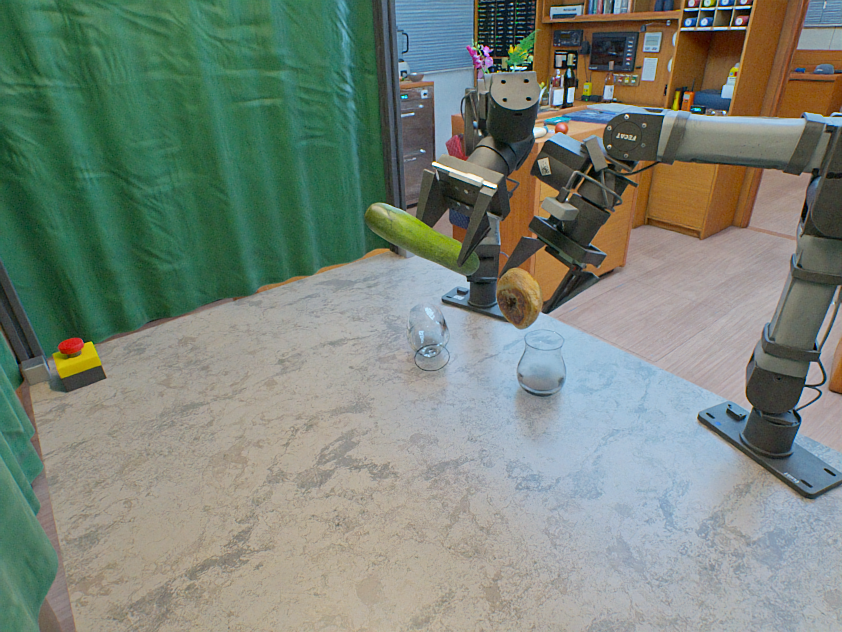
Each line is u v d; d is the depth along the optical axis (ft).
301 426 2.854
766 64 10.986
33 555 1.994
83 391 3.215
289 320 3.892
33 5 2.899
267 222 4.204
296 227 4.353
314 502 2.395
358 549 2.171
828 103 18.203
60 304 3.538
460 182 2.200
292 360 3.423
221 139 3.737
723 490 2.360
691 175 11.838
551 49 14.858
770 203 14.229
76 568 2.143
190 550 2.198
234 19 3.537
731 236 12.284
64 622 4.804
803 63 19.643
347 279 4.477
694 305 9.493
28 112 3.057
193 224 3.903
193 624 1.922
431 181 2.272
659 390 3.001
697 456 2.546
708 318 9.075
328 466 2.587
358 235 4.755
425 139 14.399
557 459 2.567
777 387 2.333
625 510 2.287
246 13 3.594
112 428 2.901
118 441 2.806
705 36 11.730
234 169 3.905
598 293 10.048
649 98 13.122
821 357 7.940
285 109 3.925
